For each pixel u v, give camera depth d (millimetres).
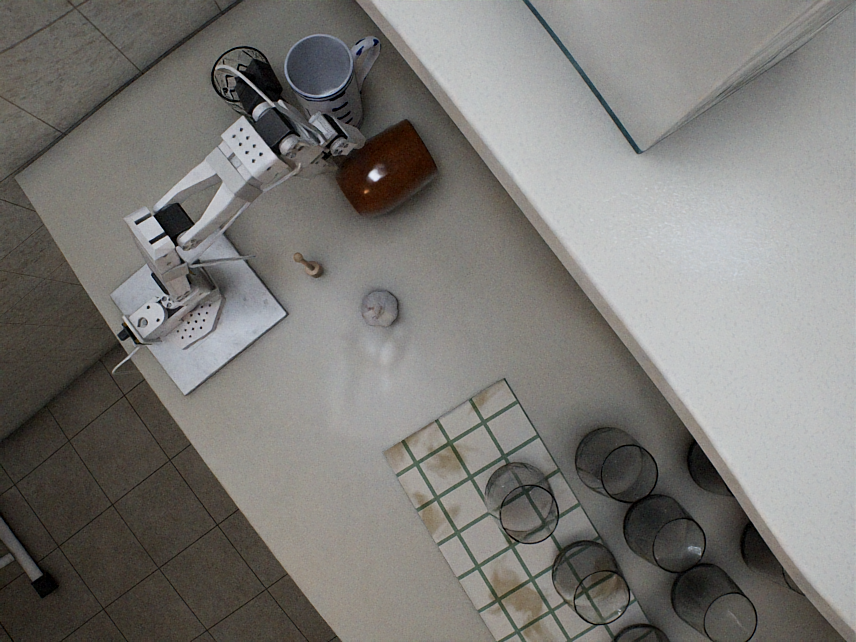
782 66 243
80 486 1618
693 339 238
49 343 1295
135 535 1613
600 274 239
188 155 746
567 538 726
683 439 734
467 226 744
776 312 239
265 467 731
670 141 242
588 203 240
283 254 741
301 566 726
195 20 734
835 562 235
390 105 749
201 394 734
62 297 1154
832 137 242
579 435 734
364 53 752
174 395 734
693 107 188
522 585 724
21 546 1587
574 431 734
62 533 1612
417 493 727
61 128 736
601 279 239
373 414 734
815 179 241
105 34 651
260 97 532
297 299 739
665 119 206
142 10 657
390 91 750
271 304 728
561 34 233
